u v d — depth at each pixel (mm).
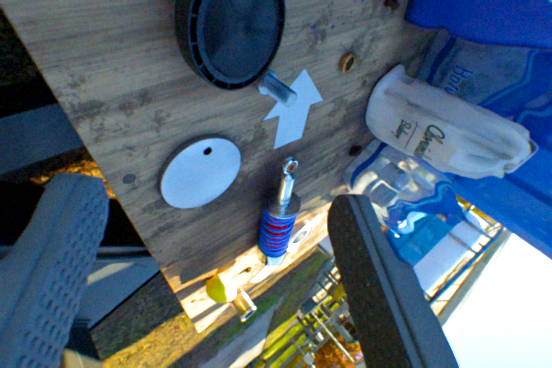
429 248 1853
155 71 259
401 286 86
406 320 79
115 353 1902
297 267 3944
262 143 446
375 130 651
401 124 577
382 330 84
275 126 439
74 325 921
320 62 407
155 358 2538
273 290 3849
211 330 3172
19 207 427
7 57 601
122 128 275
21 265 64
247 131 402
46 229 71
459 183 916
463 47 586
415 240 1893
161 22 235
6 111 332
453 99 512
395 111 570
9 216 403
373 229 100
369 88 563
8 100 345
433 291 8775
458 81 596
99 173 931
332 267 6568
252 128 405
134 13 219
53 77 212
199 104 316
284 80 382
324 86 454
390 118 587
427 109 527
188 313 733
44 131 362
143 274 1021
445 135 506
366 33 434
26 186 471
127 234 548
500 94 559
